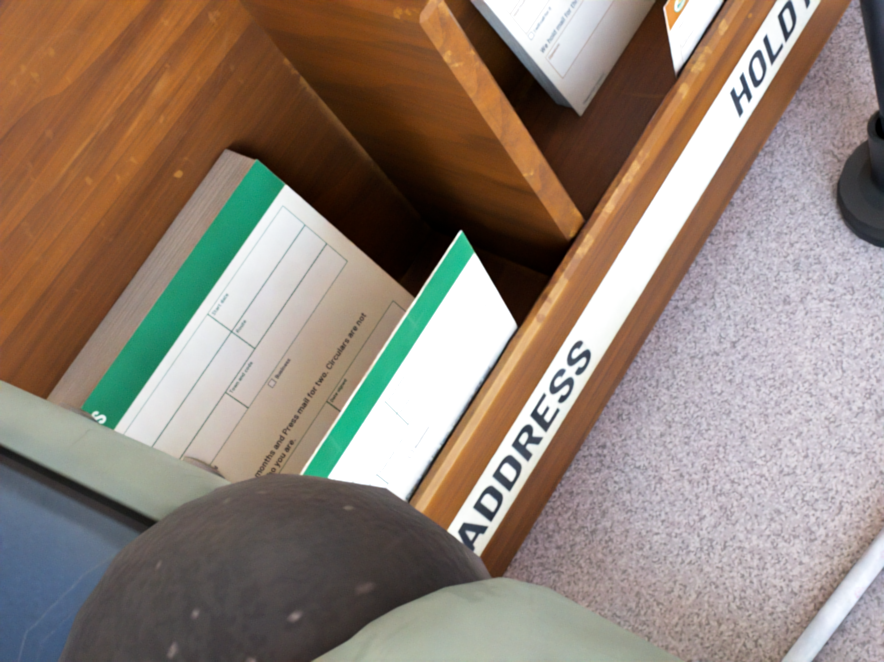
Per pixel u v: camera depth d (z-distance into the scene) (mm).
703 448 493
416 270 571
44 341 435
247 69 461
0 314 417
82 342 448
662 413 509
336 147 512
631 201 478
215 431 467
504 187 458
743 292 519
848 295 496
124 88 423
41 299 428
